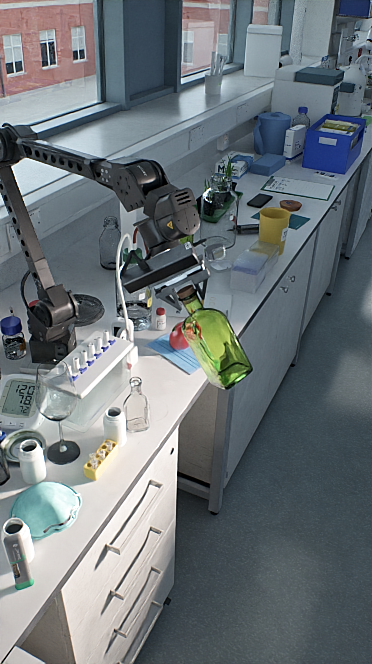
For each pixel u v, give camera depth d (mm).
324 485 2254
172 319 1613
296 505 2165
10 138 1130
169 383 1368
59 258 1919
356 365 2950
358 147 3031
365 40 6426
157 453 1197
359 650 1690
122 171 913
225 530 2059
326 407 2660
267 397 2427
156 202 893
